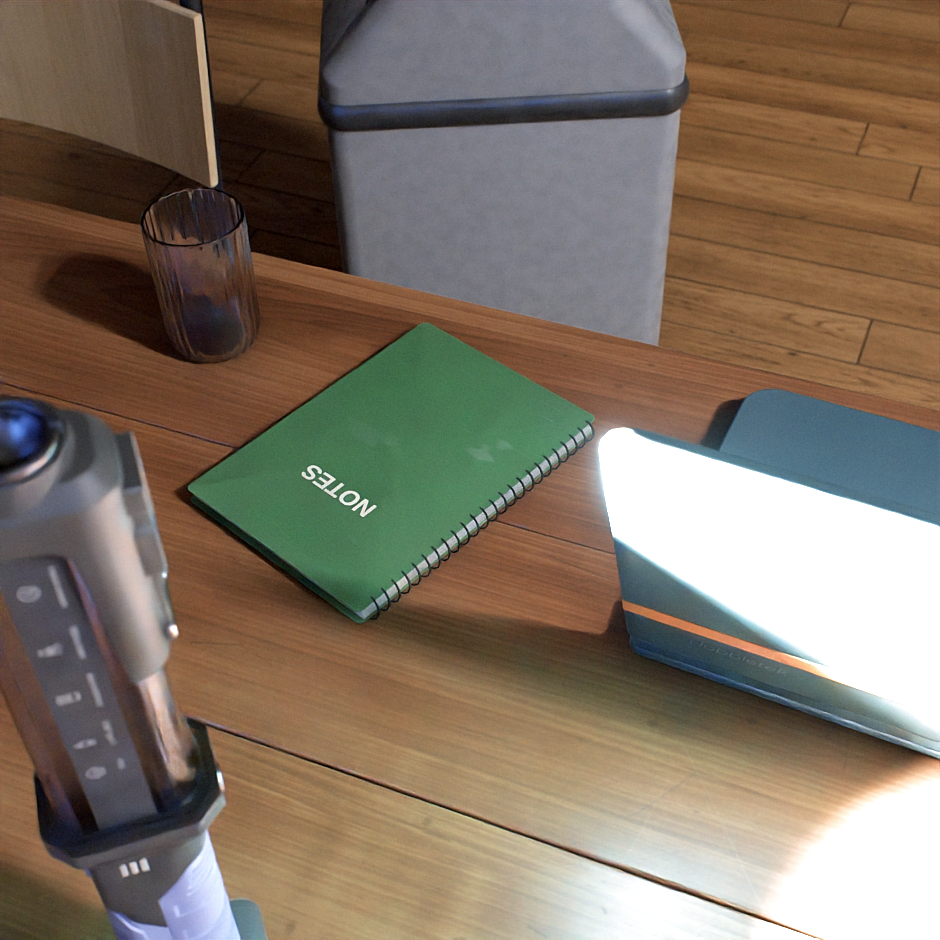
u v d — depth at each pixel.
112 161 2.483
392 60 1.352
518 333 0.936
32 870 0.661
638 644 0.731
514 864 0.656
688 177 2.395
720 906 0.639
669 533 0.593
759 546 0.568
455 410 0.866
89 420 0.378
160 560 0.395
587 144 1.431
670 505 0.569
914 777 0.684
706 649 0.698
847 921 0.632
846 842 0.660
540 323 0.943
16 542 0.363
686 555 0.606
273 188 2.407
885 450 0.821
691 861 0.655
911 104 2.542
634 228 1.509
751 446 0.827
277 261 1.002
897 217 2.293
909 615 0.566
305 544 0.789
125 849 0.470
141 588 0.396
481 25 1.331
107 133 1.398
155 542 0.389
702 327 2.106
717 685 0.726
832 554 0.547
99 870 0.487
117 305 0.970
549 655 0.743
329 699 0.726
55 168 2.471
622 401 0.885
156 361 0.926
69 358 0.930
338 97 1.379
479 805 0.679
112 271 0.999
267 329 0.947
